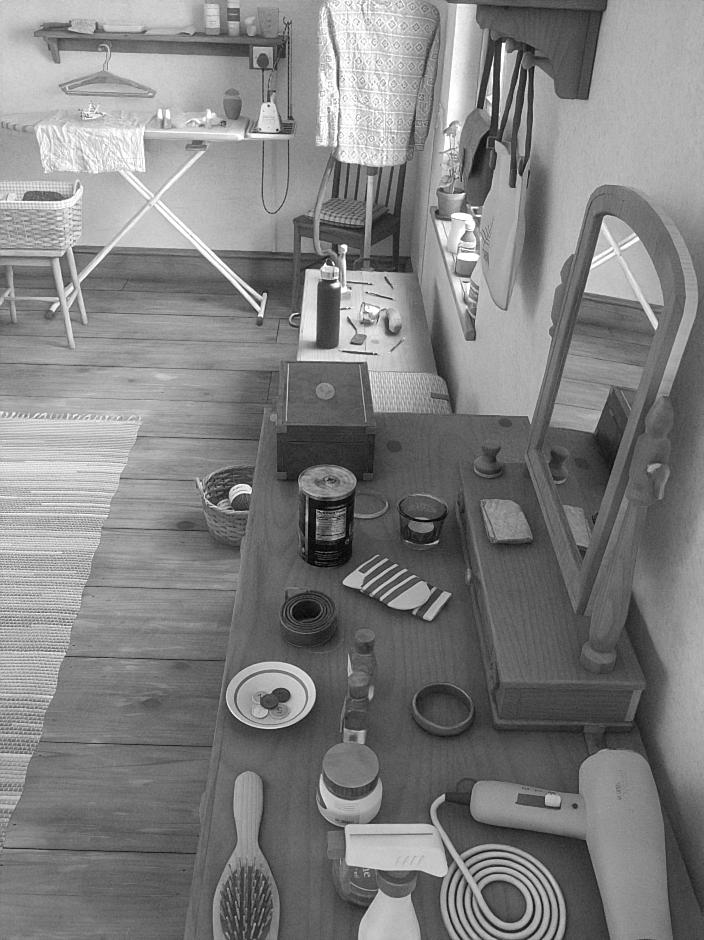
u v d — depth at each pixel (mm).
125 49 4019
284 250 4552
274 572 1251
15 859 1837
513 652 1015
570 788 962
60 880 1803
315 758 983
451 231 2940
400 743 1006
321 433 1401
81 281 4557
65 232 3630
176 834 1905
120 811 1947
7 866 1823
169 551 2724
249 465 2874
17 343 3914
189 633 2427
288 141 4079
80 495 2946
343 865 715
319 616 1131
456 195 3205
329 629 1130
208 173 4340
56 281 3732
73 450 3179
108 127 3696
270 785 951
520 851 888
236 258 4555
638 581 1122
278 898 836
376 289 3257
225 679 1078
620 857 824
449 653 1130
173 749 2095
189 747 2102
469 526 1229
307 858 880
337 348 2818
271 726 994
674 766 987
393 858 695
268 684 1065
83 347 3904
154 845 1880
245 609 1184
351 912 834
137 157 3734
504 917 835
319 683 1078
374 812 912
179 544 2755
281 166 4325
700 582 936
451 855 888
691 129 991
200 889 847
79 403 3479
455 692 1064
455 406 2791
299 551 1276
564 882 867
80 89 4127
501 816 897
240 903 823
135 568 2650
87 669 2299
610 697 1004
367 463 1435
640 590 1114
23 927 1716
